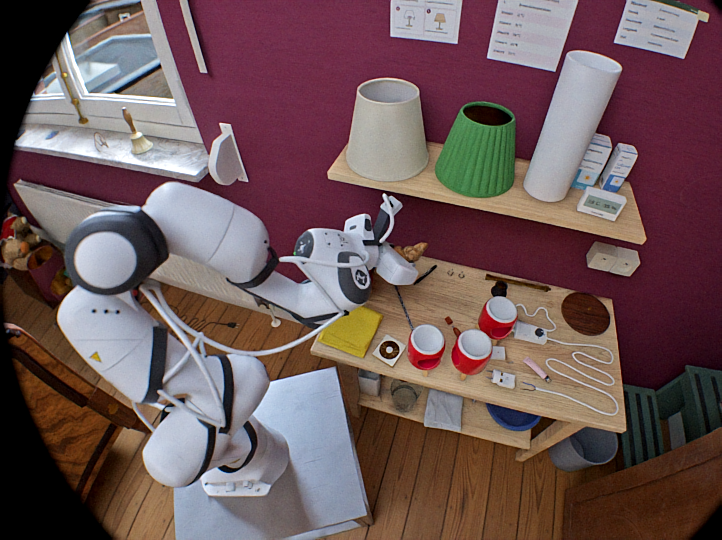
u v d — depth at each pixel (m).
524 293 1.156
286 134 1.012
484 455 1.490
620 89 0.693
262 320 1.888
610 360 1.003
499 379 0.925
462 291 1.150
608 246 0.990
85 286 0.374
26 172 1.594
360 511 0.765
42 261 1.583
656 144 0.752
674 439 1.500
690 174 0.775
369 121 0.717
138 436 1.443
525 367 0.983
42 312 1.813
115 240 0.383
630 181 0.837
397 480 1.413
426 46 0.740
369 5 0.704
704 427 1.095
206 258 0.510
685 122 0.696
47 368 0.919
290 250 1.437
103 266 0.374
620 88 0.691
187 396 0.560
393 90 0.798
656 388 1.496
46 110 1.261
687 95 0.655
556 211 0.746
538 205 0.757
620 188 0.817
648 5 0.563
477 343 0.900
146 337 0.472
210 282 1.682
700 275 0.979
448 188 0.778
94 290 0.381
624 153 0.726
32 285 1.662
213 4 0.769
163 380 0.474
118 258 0.385
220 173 1.055
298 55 0.825
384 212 0.769
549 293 1.160
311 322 0.709
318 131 0.977
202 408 0.539
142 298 1.933
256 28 0.795
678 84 0.647
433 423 1.372
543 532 1.287
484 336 0.896
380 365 0.970
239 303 1.916
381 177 0.782
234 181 1.218
